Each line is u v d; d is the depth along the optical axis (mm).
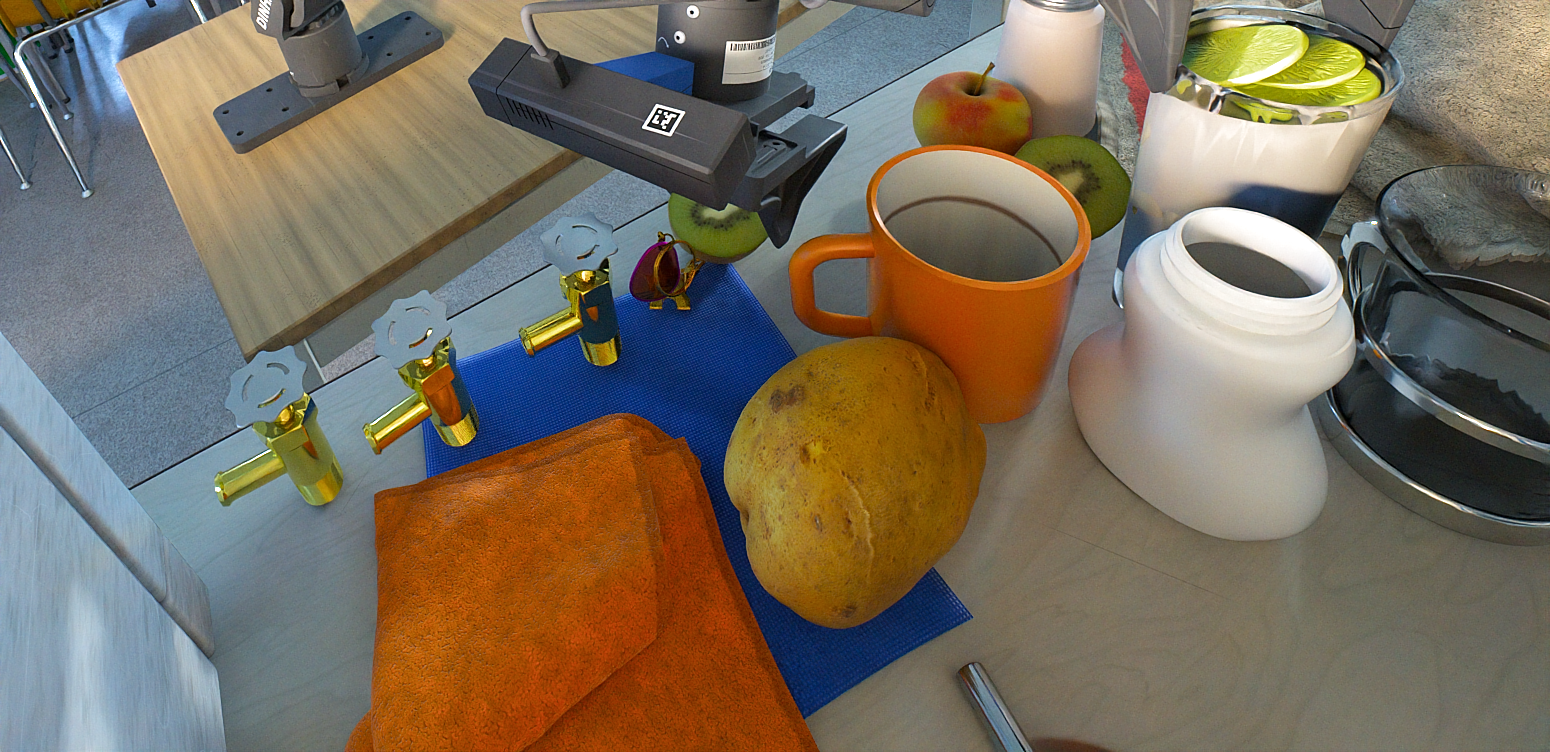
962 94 455
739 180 299
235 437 424
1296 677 268
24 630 206
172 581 311
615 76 329
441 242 525
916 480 282
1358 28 315
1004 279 387
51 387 1610
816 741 278
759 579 288
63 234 2013
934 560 286
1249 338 260
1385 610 277
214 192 602
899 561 277
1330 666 268
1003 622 295
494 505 353
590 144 324
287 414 358
